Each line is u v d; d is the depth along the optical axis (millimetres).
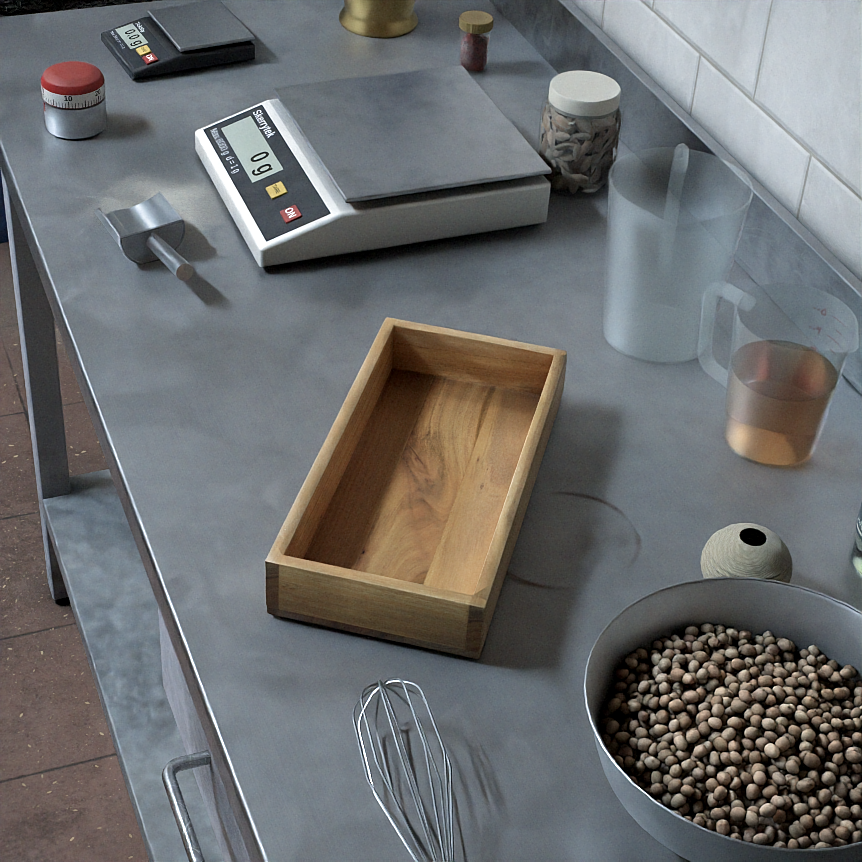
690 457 1324
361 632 1143
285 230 1492
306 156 1568
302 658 1129
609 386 1393
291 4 1953
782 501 1287
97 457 2631
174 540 1214
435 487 1259
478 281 1508
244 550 1210
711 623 1100
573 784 1056
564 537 1240
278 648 1135
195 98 1755
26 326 2072
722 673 1047
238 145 1607
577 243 1568
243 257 1517
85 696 2237
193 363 1386
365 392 1290
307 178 1541
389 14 1882
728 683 1039
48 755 2154
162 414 1330
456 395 1352
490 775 1058
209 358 1393
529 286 1506
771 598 1092
